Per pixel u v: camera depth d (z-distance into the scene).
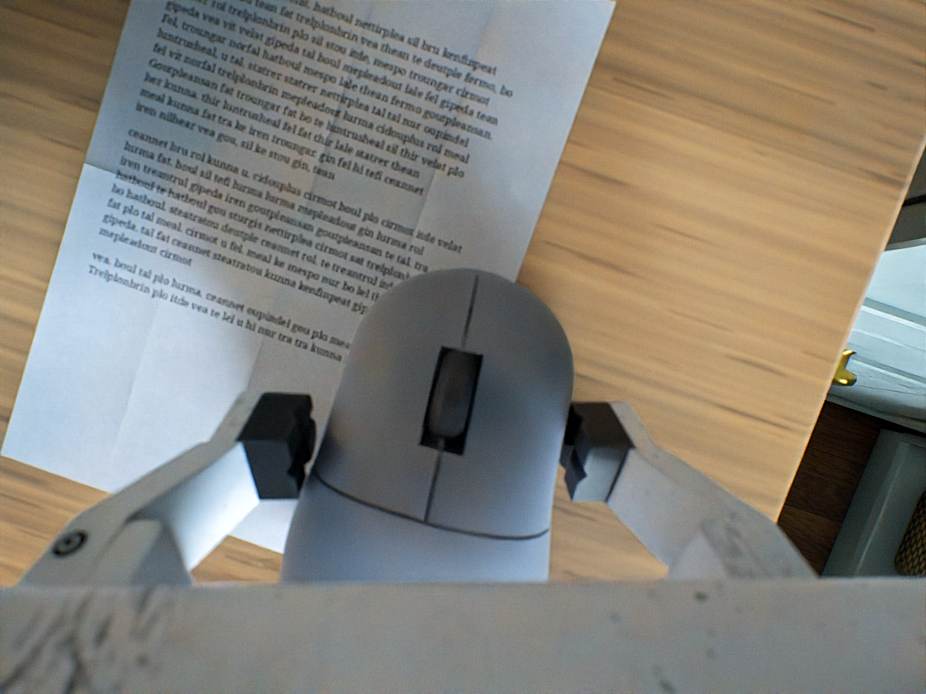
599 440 0.082
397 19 0.108
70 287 0.113
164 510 0.064
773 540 0.064
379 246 0.111
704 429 0.113
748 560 0.060
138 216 0.112
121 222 0.112
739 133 0.109
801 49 0.107
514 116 0.109
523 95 0.108
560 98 0.108
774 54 0.107
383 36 0.108
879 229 0.110
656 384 0.113
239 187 0.111
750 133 0.109
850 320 0.111
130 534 0.057
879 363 0.371
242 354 0.114
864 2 0.106
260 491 0.083
